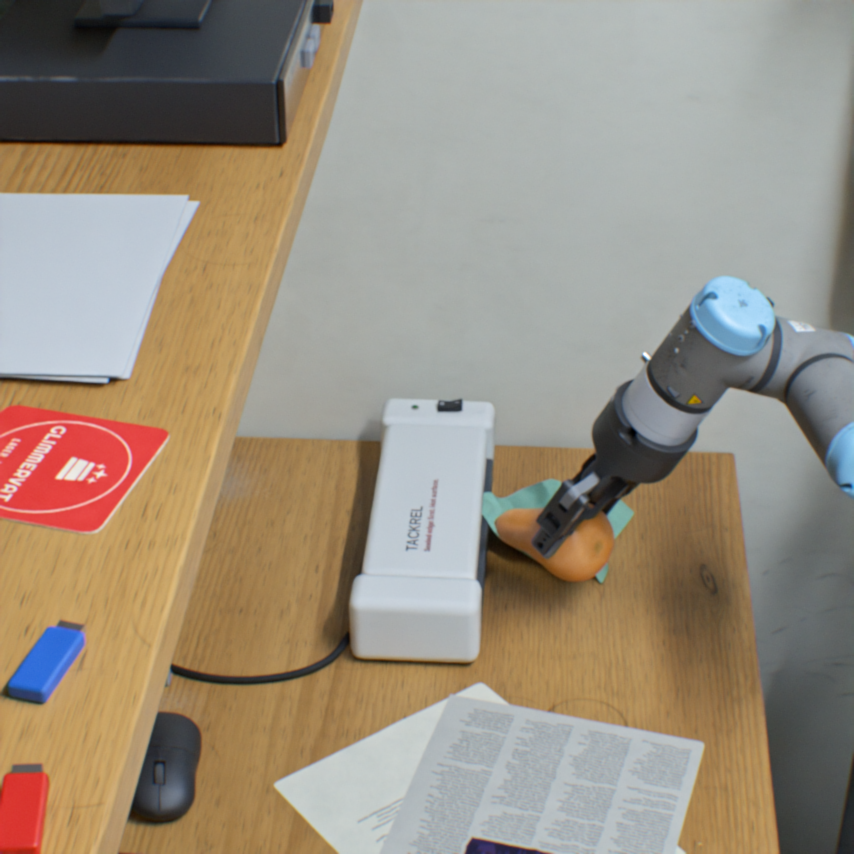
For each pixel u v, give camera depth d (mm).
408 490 1713
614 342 1839
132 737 762
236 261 1106
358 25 1681
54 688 781
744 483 1917
